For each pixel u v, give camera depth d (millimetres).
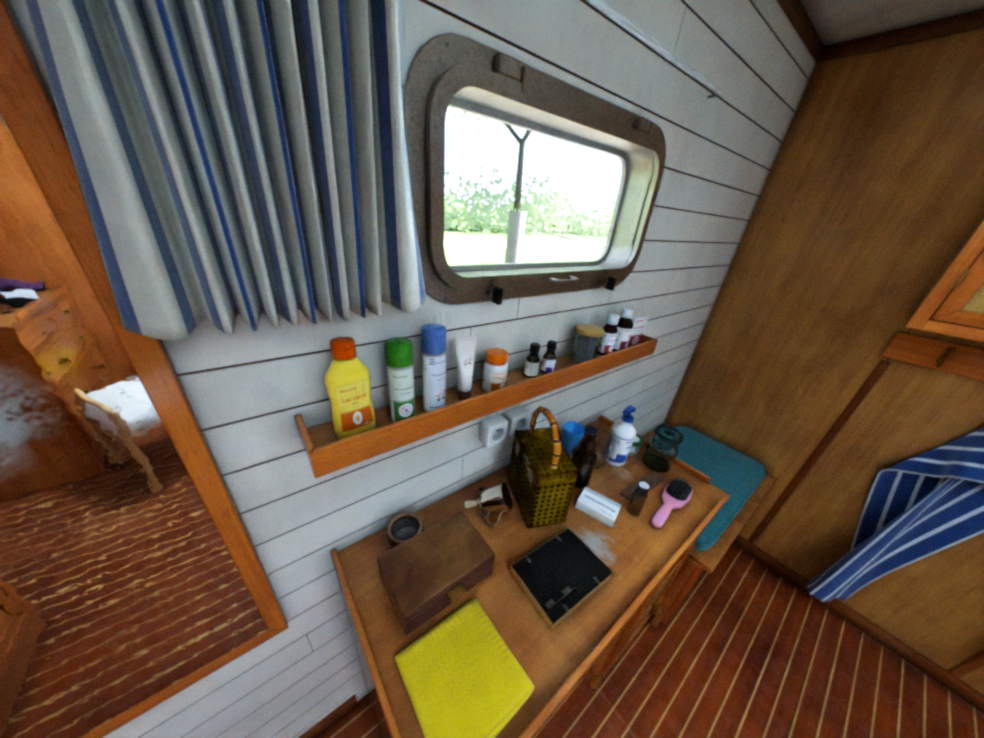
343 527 678
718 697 1109
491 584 658
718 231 1182
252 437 489
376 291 431
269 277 386
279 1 260
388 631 572
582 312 876
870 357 1142
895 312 1075
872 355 1138
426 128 445
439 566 613
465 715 476
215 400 439
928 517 1119
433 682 506
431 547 646
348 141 327
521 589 653
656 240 955
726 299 1440
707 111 834
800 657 1234
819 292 1204
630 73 631
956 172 930
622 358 897
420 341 599
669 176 854
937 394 1047
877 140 1024
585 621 610
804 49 1000
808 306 1237
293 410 509
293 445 534
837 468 1280
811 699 1124
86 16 225
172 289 312
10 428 326
